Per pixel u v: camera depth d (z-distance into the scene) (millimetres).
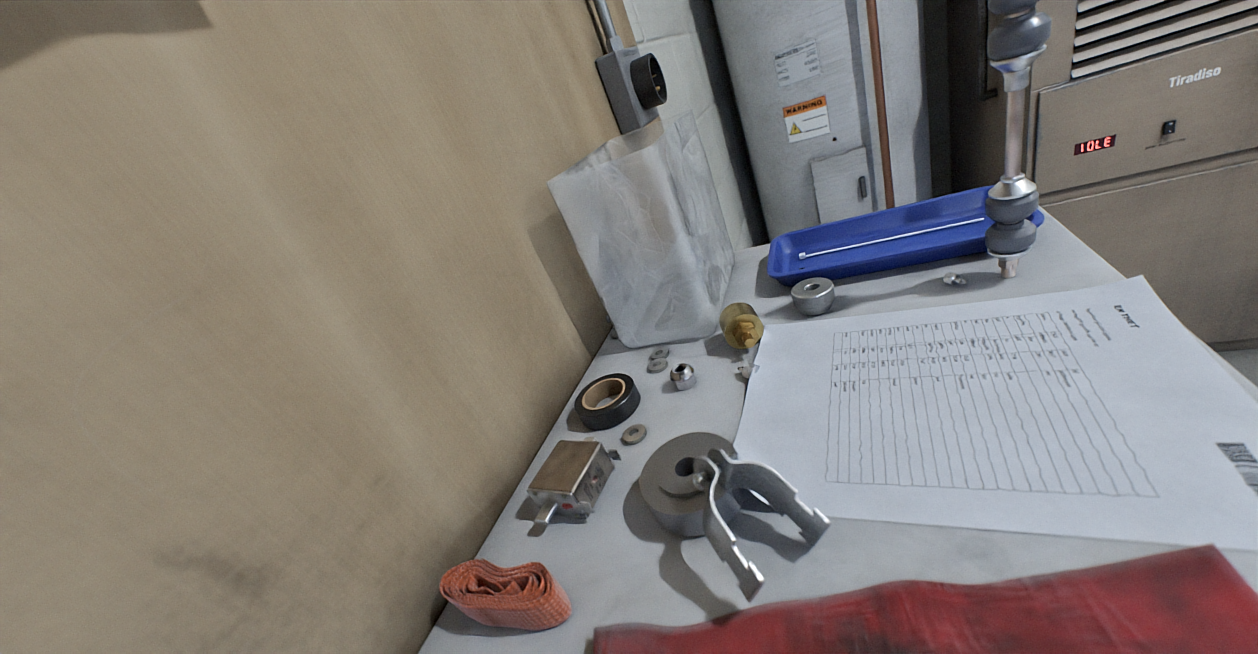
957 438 278
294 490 246
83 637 175
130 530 190
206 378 219
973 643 194
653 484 304
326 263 278
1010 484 246
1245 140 933
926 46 1574
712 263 643
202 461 214
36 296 177
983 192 487
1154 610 184
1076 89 956
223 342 227
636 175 744
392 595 285
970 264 424
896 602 216
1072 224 1099
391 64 342
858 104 1222
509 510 369
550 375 462
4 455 165
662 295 613
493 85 446
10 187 175
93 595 179
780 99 1281
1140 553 202
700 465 268
